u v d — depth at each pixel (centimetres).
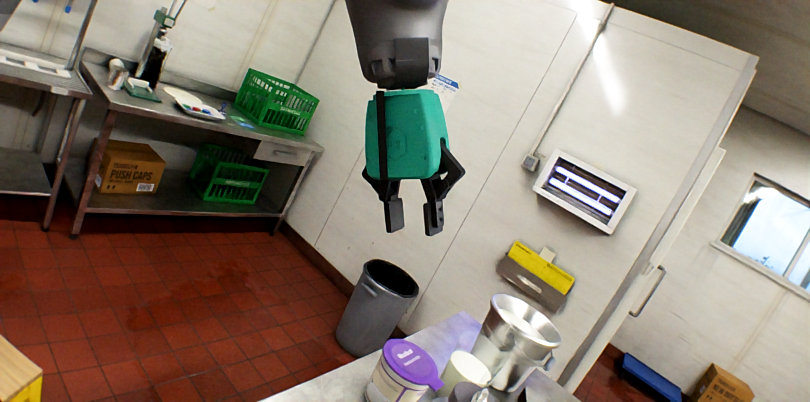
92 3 185.5
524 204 228.8
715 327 364.3
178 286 207.7
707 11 258.8
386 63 44.9
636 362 383.8
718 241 381.7
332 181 303.3
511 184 234.1
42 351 130.8
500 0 252.3
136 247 217.7
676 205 190.3
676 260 391.1
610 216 193.5
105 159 210.8
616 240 202.5
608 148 210.1
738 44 274.8
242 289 233.7
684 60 196.0
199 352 175.0
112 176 213.2
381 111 47.3
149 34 230.2
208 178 294.0
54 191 183.8
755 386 336.8
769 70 281.3
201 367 167.9
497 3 253.1
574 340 206.0
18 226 178.7
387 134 48.0
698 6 259.7
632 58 209.1
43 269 165.9
